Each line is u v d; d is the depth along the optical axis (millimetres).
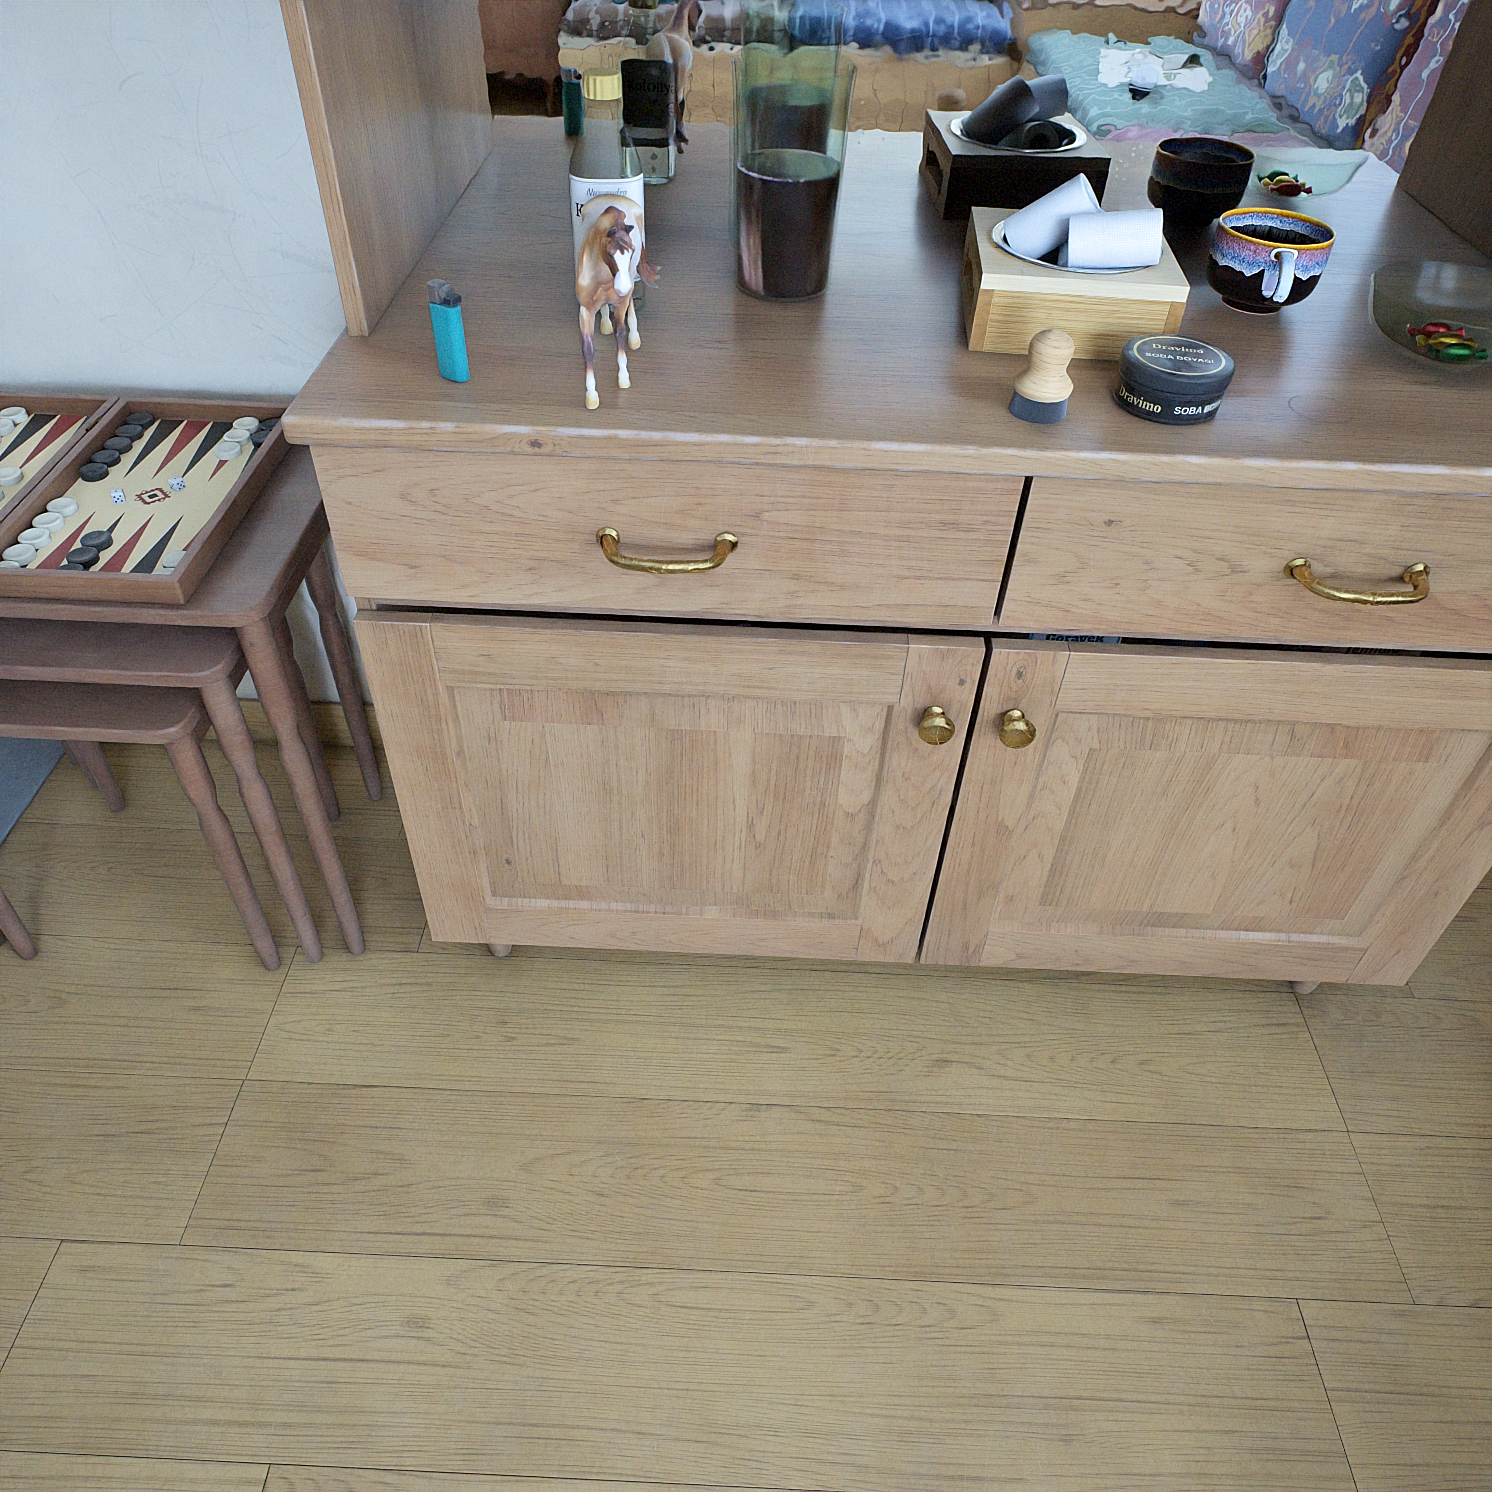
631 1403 1082
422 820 1202
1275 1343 1138
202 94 1136
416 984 1423
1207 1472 1053
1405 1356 1133
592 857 1234
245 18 1089
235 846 1282
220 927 1479
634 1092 1322
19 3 1087
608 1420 1070
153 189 1199
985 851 1204
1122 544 940
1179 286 949
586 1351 1114
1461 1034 1413
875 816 1176
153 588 1054
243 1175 1235
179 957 1443
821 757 1120
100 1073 1320
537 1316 1137
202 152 1173
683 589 987
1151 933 1292
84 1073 1320
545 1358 1109
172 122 1154
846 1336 1132
